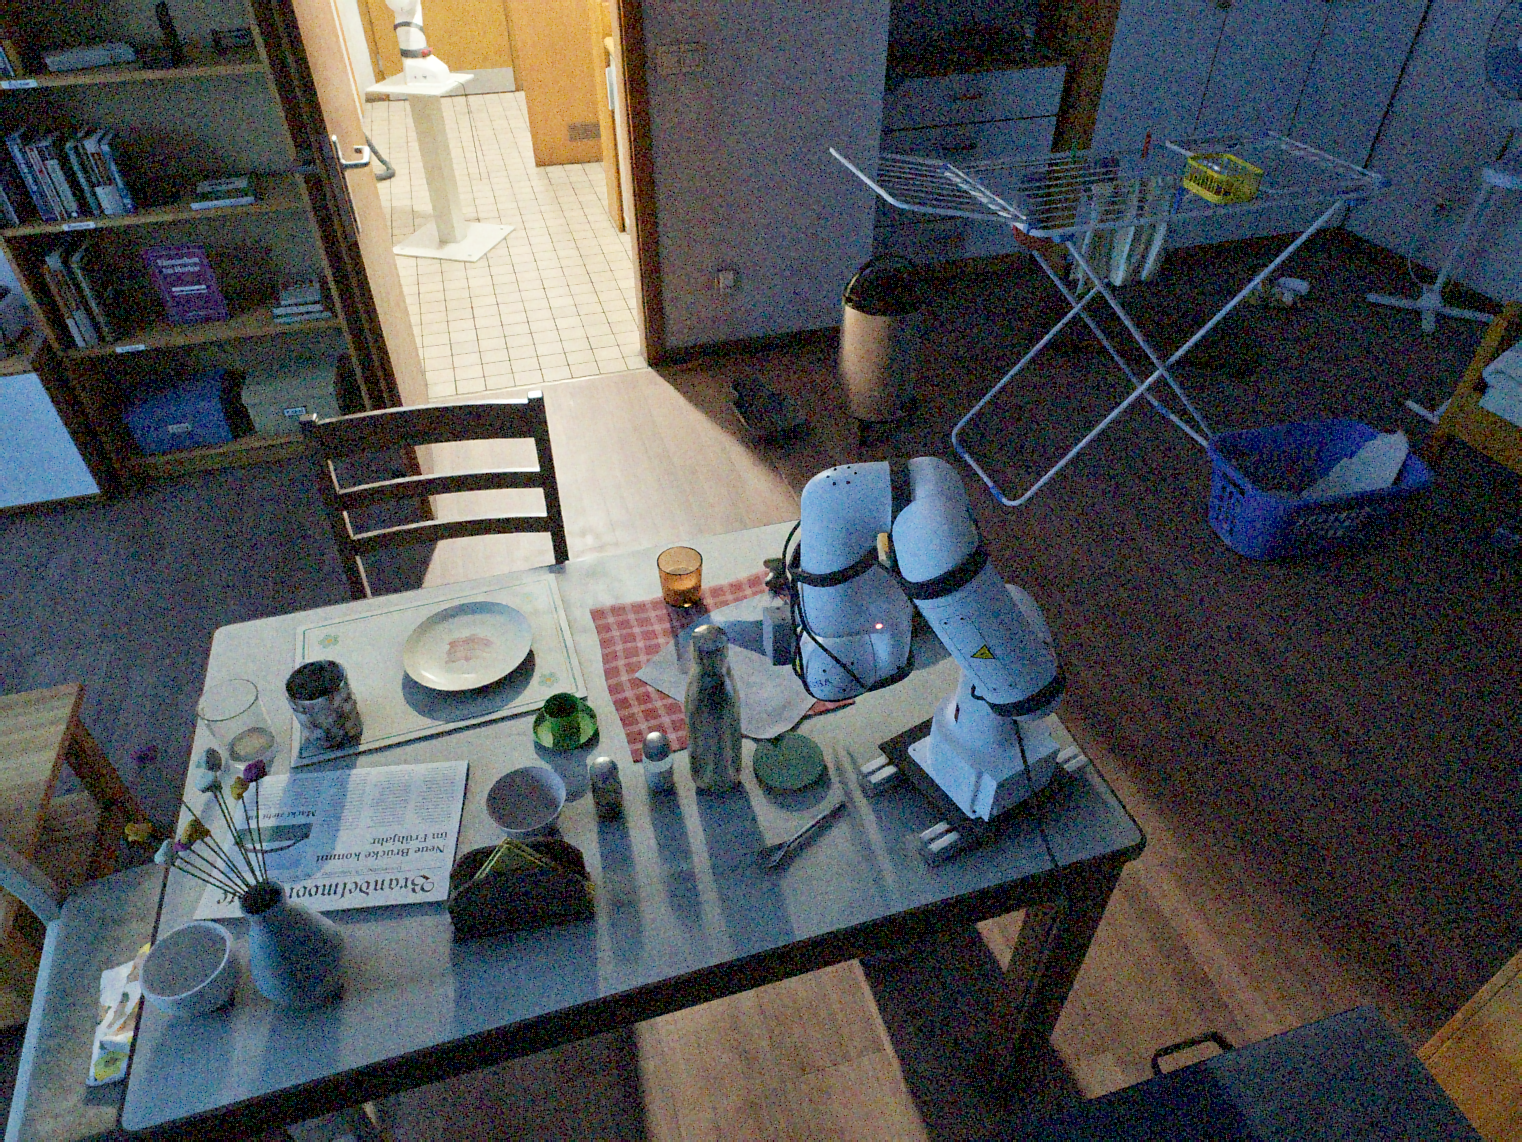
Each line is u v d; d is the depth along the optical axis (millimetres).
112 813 1944
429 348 3796
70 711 1776
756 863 1158
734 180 3330
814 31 3104
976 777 1129
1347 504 2629
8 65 2374
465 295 4178
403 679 1389
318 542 2844
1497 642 2504
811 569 985
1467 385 2834
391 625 1477
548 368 3666
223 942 1041
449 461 3175
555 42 5152
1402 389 3522
